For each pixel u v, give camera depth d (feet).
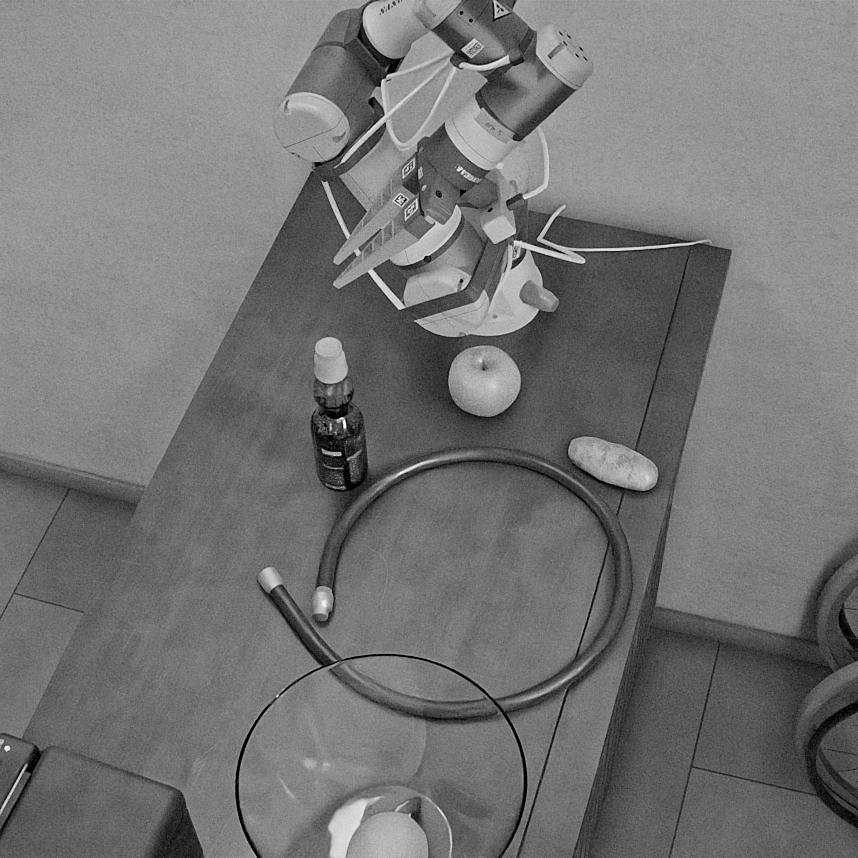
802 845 7.702
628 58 5.739
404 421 5.708
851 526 7.434
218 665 5.080
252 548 5.372
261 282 6.180
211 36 6.261
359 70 5.035
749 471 7.351
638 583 5.233
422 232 4.771
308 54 6.188
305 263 6.240
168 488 5.546
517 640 5.108
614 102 5.920
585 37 5.724
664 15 5.540
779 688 8.286
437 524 5.413
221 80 6.434
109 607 5.233
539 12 5.698
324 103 4.890
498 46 4.494
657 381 5.793
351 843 4.455
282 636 5.144
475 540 5.366
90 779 4.339
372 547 5.360
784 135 5.789
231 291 7.475
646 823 7.820
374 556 5.336
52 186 7.268
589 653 5.005
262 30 6.159
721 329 6.686
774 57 5.532
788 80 5.591
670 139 5.975
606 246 6.251
